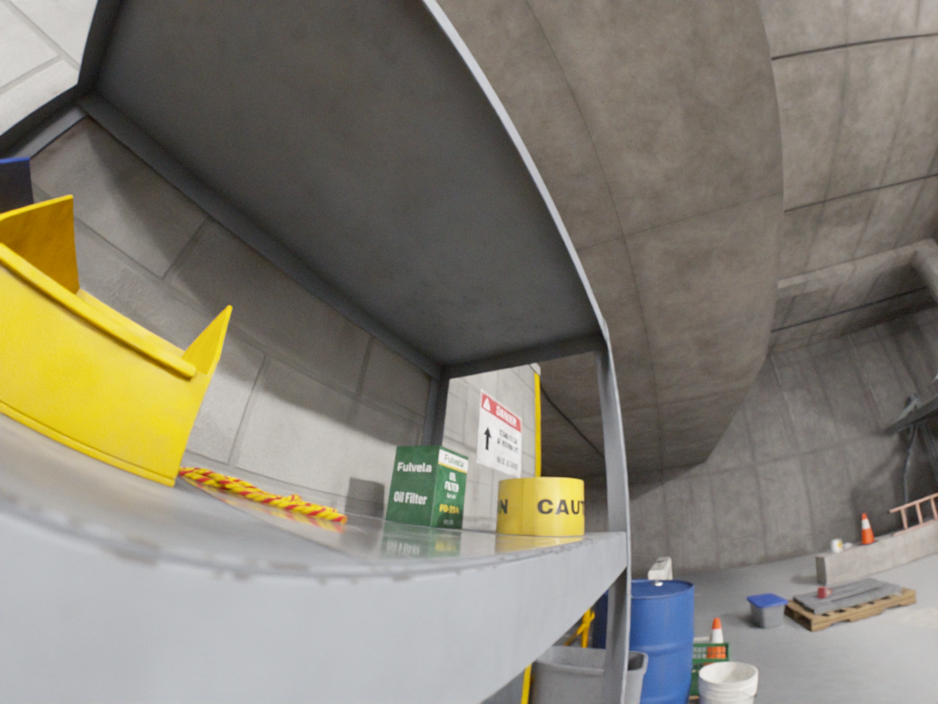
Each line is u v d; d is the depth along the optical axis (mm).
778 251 1689
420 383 820
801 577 2863
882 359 4552
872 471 3823
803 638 1283
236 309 452
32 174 182
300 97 314
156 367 117
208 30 222
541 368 3152
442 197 440
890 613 870
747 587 3329
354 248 538
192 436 351
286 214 477
